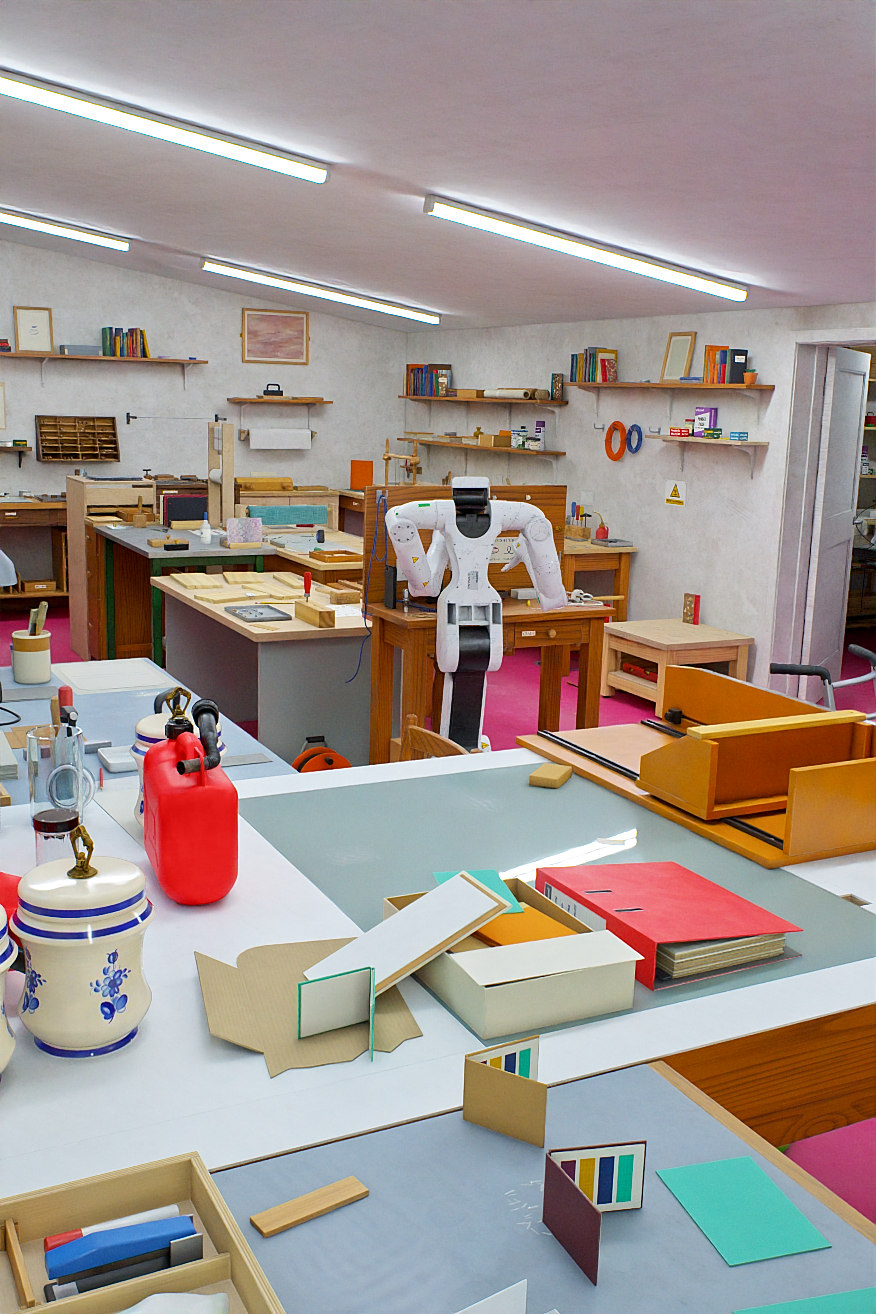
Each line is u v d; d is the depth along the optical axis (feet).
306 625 17.068
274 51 12.878
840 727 8.703
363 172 17.411
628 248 19.444
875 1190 9.284
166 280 32.072
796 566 22.843
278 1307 3.609
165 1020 5.575
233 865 6.797
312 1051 5.331
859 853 7.928
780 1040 5.727
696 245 18.458
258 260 26.810
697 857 7.779
